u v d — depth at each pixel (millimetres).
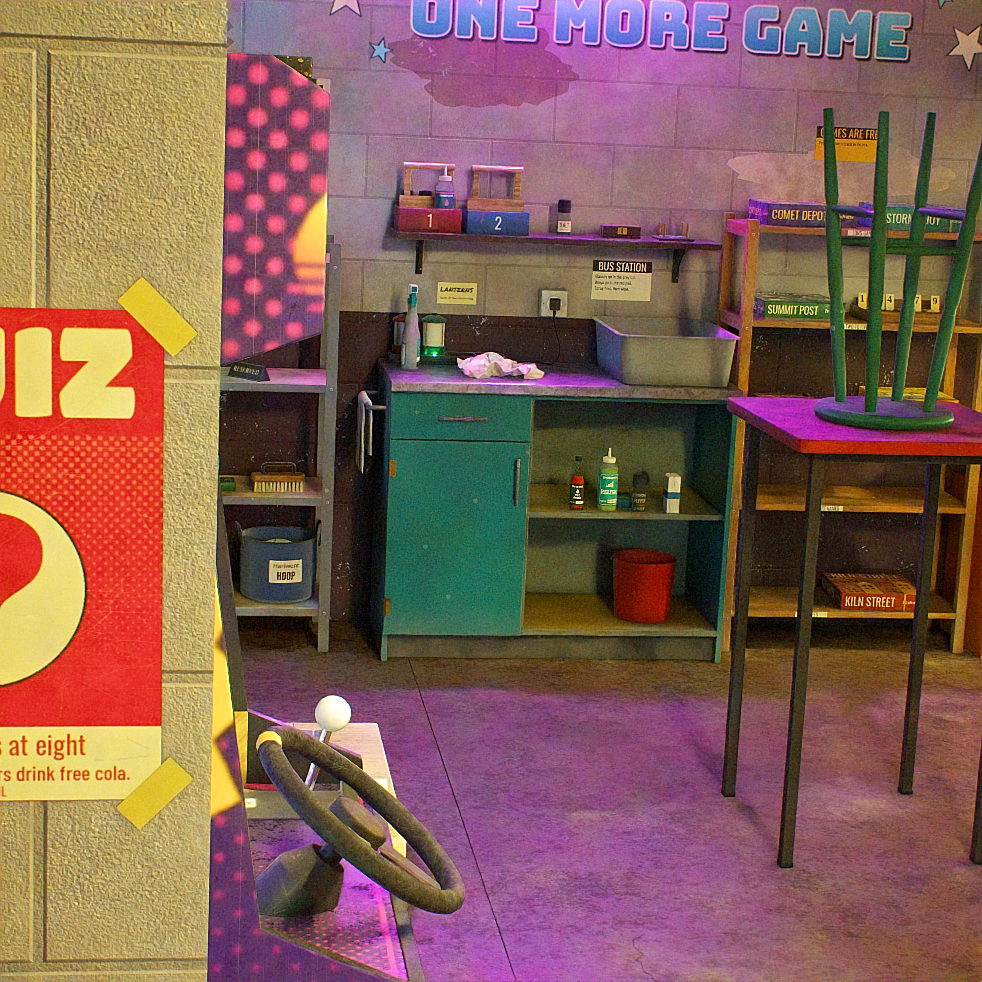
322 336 6712
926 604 5377
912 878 4890
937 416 4886
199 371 1319
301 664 6410
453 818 5142
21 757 1353
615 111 6726
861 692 6396
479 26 6612
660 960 4364
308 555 6590
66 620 1338
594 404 6902
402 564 6416
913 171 6898
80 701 1350
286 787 2023
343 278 6716
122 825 1372
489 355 6612
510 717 5978
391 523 6385
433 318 6663
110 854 1375
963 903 4752
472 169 6582
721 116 6775
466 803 5252
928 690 6452
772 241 6882
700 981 4271
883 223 4754
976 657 6862
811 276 6924
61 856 1371
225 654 1791
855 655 6816
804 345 6968
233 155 1706
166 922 1390
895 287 6971
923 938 4543
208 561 1344
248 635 6709
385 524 6421
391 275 6735
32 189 1282
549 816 5188
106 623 1342
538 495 6734
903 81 6833
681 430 6960
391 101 6623
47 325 1299
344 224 6681
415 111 6640
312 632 6781
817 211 6594
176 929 1391
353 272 6716
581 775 5506
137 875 1380
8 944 1378
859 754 5792
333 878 2117
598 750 5719
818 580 7143
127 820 1372
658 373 6416
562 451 6919
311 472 6830
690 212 6825
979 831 4987
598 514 6506
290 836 2319
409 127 6647
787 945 4472
